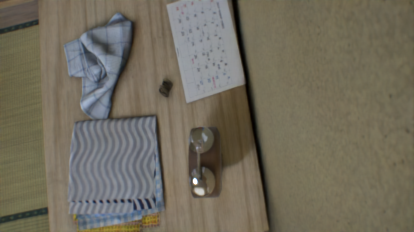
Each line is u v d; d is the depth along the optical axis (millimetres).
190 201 555
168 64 597
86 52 586
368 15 158
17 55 1592
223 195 555
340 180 226
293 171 358
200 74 590
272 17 355
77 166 549
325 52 221
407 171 143
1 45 1604
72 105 589
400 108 142
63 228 553
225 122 576
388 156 158
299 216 360
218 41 600
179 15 611
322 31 221
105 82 589
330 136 234
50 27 617
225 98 584
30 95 1554
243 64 641
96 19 616
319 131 255
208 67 592
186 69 592
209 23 607
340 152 219
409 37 129
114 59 566
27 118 1536
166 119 580
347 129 203
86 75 589
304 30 257
